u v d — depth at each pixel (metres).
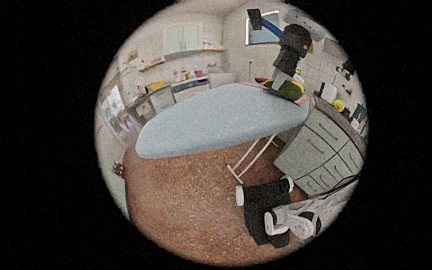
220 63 1.433
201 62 1.185
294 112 0.140
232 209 0.491
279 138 1.183
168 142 0.077
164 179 0.623
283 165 0.630
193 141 0.081
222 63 1.458
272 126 0.103
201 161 0.896
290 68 0.112
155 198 0.386
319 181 0.273
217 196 0.594
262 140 1.163
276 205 0.380
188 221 0.323
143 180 0.481
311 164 0.357
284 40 0.076
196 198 0.549
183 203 0.472
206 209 0.473
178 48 0.593
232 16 0.427
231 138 0.089
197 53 1.001
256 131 0.096
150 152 0.065
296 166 0.494
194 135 0.087
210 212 0.453
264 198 0.440
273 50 0.583
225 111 0.129
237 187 0.557
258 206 0.405
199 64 1.191
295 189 0.543
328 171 0.209
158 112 0.837
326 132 0.231
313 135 0.320
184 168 0.796
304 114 0.139
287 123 0.111
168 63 0.791
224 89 0.248
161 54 0.576
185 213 0.388
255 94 0.211
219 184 0.697
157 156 0.070
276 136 1.221
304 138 0.387
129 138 0.993
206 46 0.905
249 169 0.829
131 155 0.677
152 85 0.596
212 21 0.543
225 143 0.089
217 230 0.298
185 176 0.720
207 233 0.254
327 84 0.215
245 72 1.157
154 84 0.608
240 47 0.899
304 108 0.171
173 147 0.074
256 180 0.722
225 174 0.787
